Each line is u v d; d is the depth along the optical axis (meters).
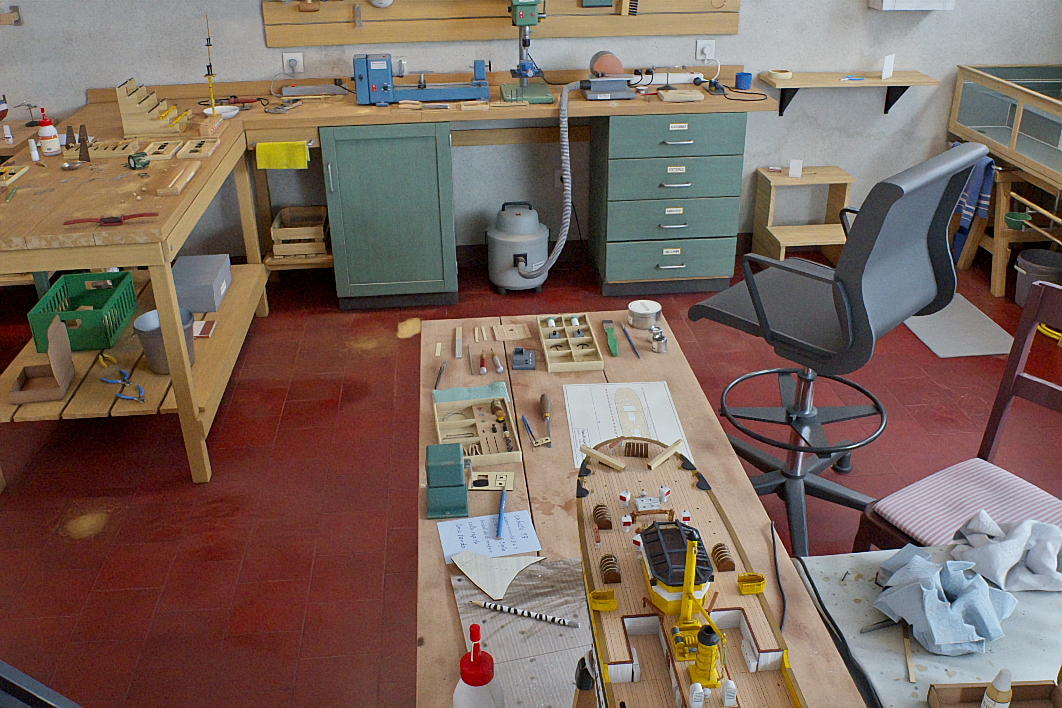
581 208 4.517
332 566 2.626
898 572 1.351
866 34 4.262
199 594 2.525
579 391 1.898
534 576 1.399
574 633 1.292
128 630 2.403
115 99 4.063
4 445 3.199
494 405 1.803
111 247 2.599
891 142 4.509
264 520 2.816
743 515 1.529
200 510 2.863
